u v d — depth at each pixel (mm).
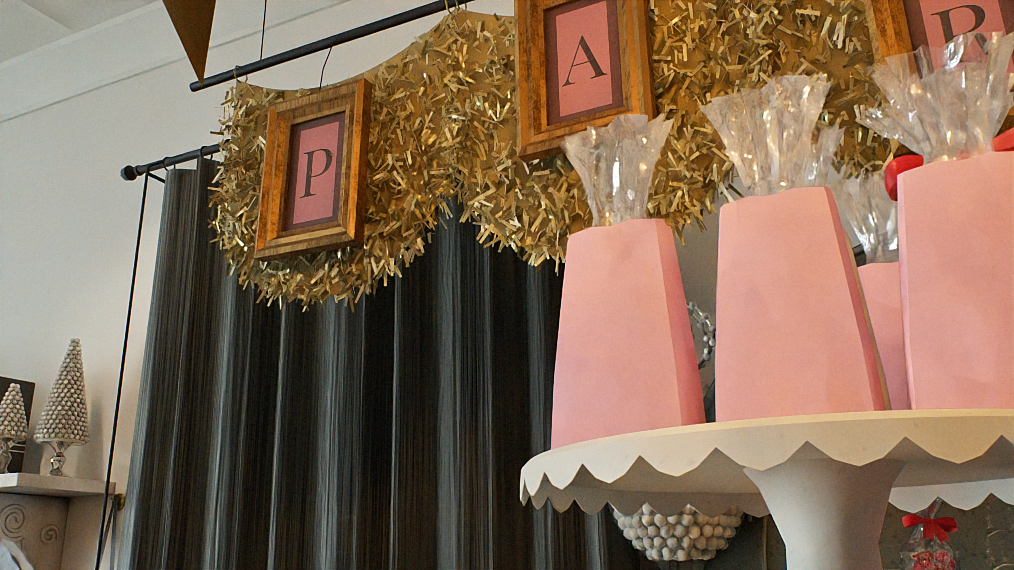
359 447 2020
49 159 3066
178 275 2408
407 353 1974
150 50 2909
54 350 2774
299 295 1269
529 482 514
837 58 997
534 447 1794
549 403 1794
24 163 3128
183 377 2253
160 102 2869
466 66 1220
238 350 2240
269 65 1431
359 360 2078
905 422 378
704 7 1093
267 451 2128
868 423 381
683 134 1059
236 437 2179
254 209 1340
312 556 2007
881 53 916
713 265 1864
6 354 2880
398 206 1213
